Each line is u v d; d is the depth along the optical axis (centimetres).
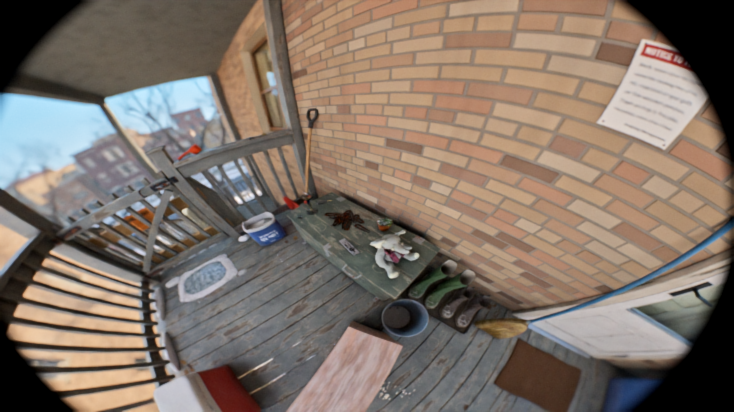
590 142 21.0
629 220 18.6
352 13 31.4
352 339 45.0
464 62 30.0
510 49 19.4
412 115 57.1
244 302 91.2
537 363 39.3
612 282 24.7
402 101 54.9
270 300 95.7
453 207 73.3
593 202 26.9
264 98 151.4
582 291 36.1
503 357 50.4
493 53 22.9
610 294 20.8
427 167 70.0
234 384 39.7
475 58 27.2
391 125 67.3
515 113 32.1
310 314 88.0
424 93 47.0
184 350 52.1
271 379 48.8
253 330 74.7
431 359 59.3
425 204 85.5
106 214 48.5
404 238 90.3
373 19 30.8
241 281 105.5
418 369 55.0
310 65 66.8
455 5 15.7
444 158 61.1
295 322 82.6
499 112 35.3
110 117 100.4
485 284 84.9
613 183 20.3
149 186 64.4
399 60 41.3
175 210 86.7
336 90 71.0
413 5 20.7
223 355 56.4
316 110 90.6
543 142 31.4
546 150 32.1
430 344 67.7
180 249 108.0
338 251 84.0
